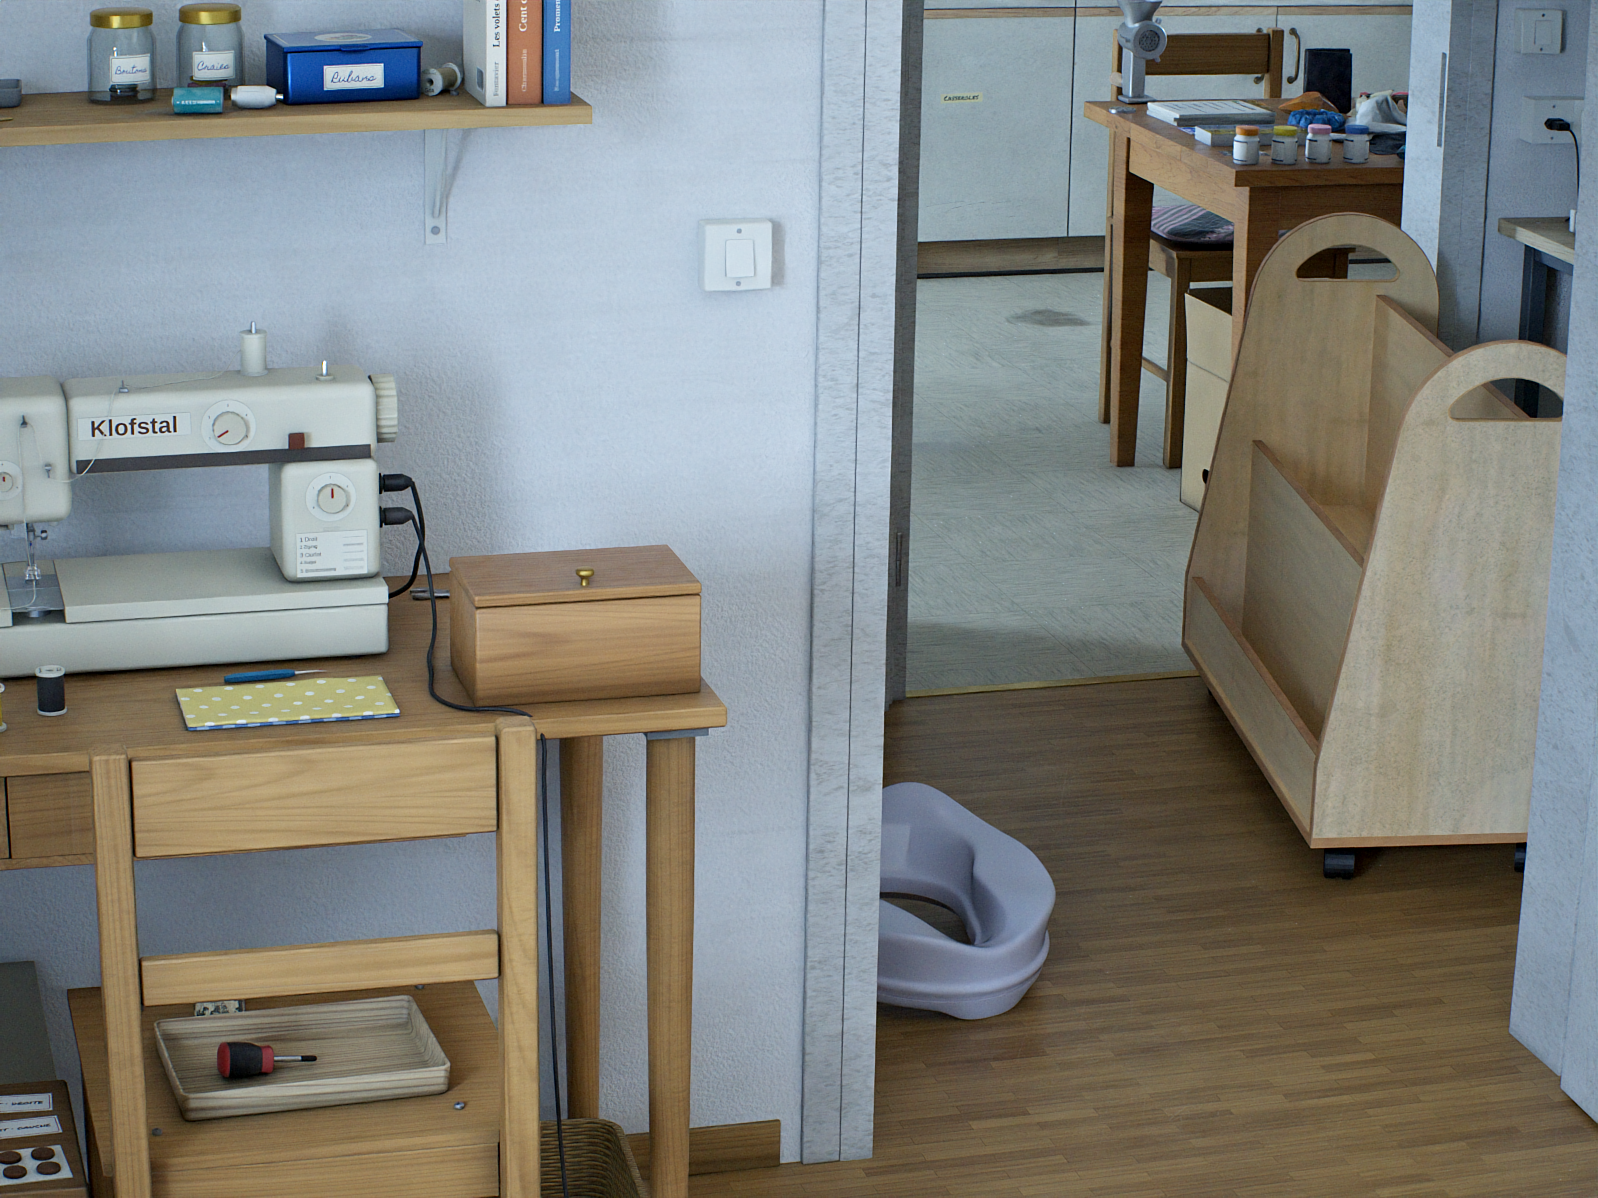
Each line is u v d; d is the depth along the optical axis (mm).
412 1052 3301
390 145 3652
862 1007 4082
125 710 3330
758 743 3963
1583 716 4275
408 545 3783
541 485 3805
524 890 3055
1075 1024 4531
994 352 8222
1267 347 5723
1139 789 5388
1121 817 5269
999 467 7217
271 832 2983
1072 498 6998
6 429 3356
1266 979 4682
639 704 3383
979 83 8834
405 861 3886
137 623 3419
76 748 3223
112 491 3674
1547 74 5791
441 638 3568
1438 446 4820
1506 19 5742
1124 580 6460
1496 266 5866
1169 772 5464
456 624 3436
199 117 3386
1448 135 5759
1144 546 6679
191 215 3614
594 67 3689
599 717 3350
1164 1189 4075
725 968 4032
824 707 3959
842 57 3748
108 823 2931
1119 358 7172
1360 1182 4096
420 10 3619
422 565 3793
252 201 3628
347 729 3293
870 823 4017
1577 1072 4285
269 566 3540
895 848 4794
